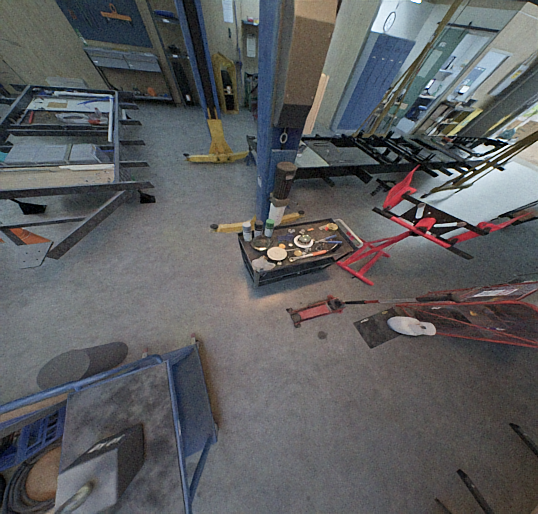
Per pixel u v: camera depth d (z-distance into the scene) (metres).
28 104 2.445
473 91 4.592
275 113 0.768
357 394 1.351
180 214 2.201
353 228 2.482
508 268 2.422
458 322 1.335
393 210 2.877
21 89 2.654
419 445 1.225
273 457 1.101
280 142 0.937
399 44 3.190
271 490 1.024
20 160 1.675
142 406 0.760
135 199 2.250
